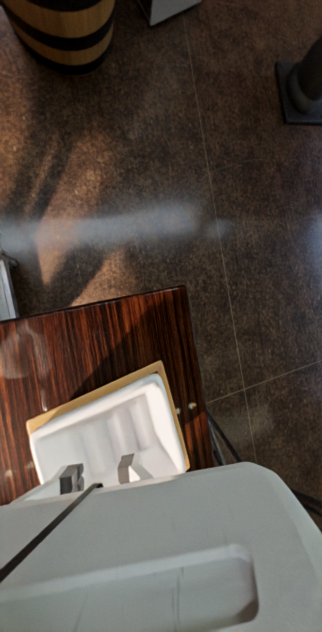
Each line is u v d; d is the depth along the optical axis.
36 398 0.189
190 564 0.057
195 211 1.232
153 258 1.154
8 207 0.985
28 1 0.796
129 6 1.183
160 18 1.198
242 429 1.247
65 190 1.053
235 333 1.264
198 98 1.270
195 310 1.204
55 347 0.195
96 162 1.098
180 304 0.228
